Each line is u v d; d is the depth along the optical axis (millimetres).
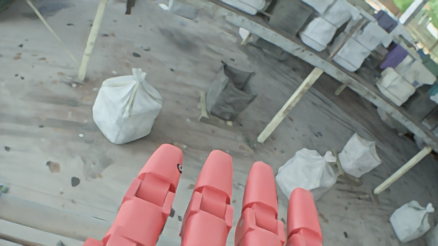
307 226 125
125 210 95
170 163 120
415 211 6699
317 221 130
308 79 5172
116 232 84
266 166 149
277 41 4553
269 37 4510
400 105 5587
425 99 5184
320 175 5430
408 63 4590
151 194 105
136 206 96
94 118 4930
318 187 5368
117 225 86
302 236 120
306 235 123
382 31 4109
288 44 4575
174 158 124
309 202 139
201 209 112
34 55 5249
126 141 4925
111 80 4602
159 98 4809
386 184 7212
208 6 4152
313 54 4666
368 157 6627
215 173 127
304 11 4220
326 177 5549
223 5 4138
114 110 4474
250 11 4306
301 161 5495
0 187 3762
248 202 127
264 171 144
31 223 501
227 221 109
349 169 6966
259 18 4436
